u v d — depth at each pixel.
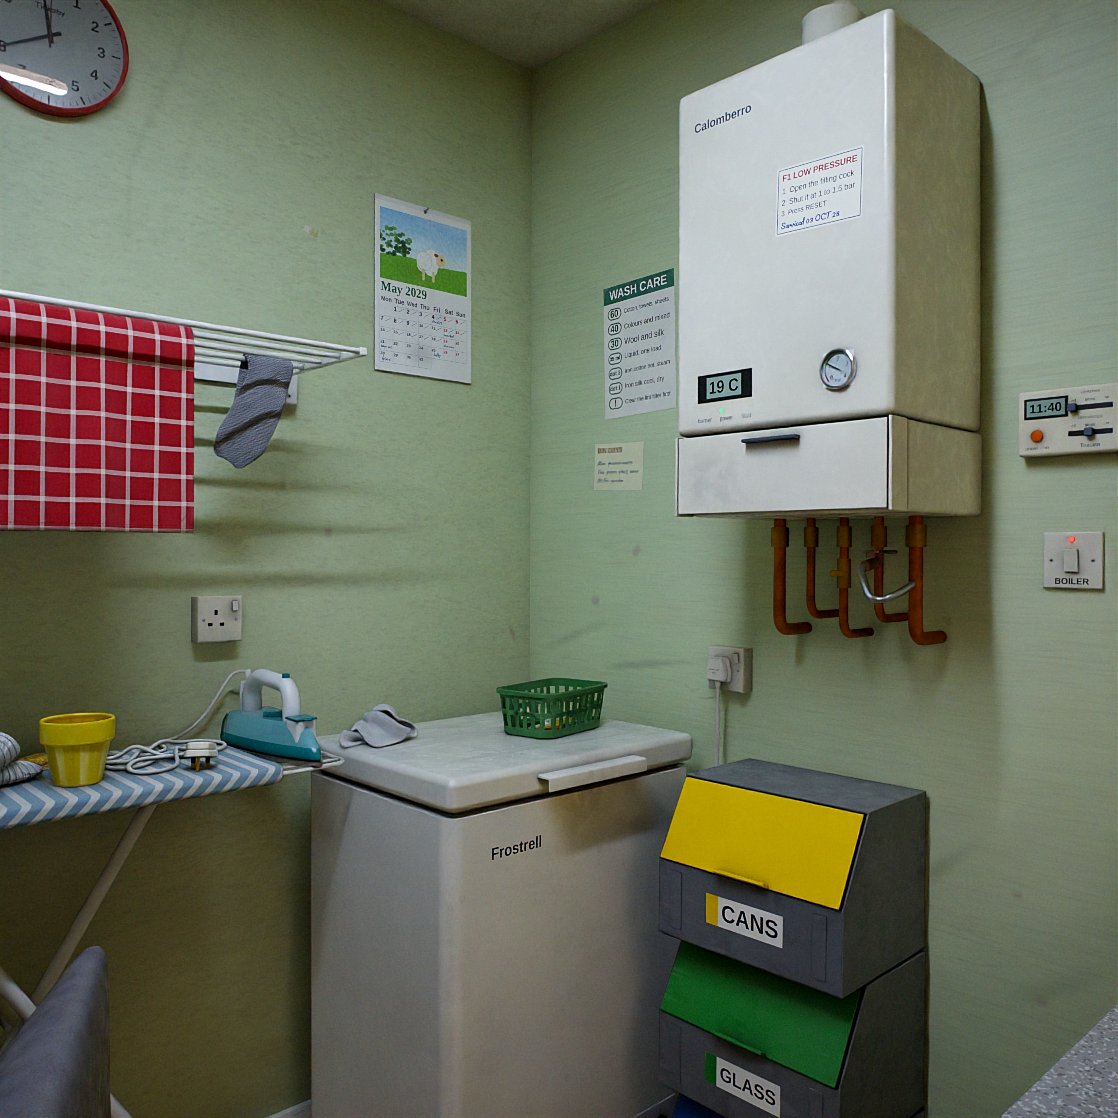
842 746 1.745
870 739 1.704
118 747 1.713
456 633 2.224
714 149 1.582
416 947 1.579
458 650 2.229
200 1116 1.816
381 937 1.657
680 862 1.647
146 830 1.747
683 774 1.902
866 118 1.381
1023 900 1.509
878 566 1.581
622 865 1.784
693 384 1.615
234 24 1.850
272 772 1.544
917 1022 1.592
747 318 1.534
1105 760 1.423
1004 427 1.533
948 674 1.600
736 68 1.917
